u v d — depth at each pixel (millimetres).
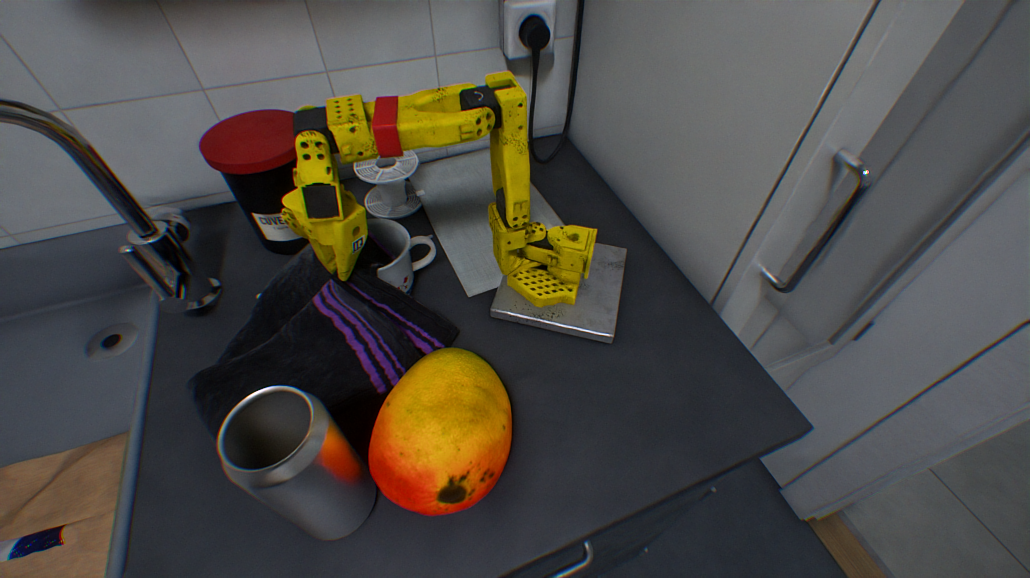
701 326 551
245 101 596
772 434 464
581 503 417
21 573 440
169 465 430
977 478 1340
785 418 476
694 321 556
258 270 595
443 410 353
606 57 651
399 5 585
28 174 561
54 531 452
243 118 553
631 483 429
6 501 513
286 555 384
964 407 788
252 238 634
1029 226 654
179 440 446
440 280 591
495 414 373
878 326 905
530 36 613
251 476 274
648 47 560
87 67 511
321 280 505
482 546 392
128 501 410
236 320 542
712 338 540
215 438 430
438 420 348
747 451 452
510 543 394
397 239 560
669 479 432
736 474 1329
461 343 528
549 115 794
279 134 532
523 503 415
